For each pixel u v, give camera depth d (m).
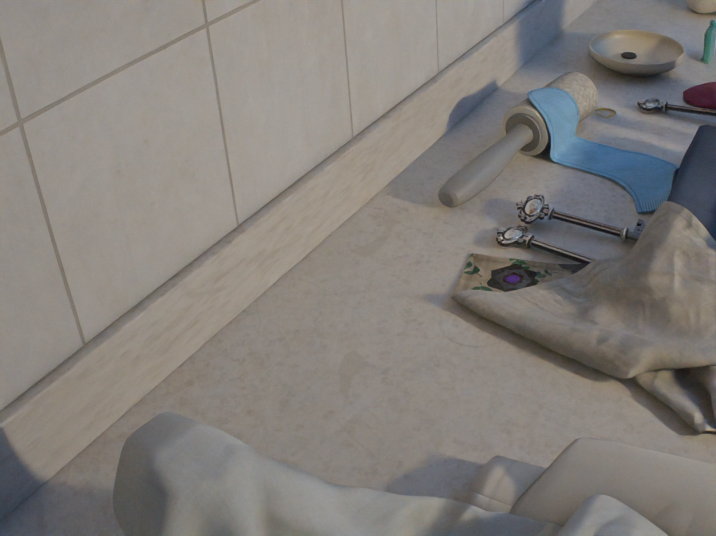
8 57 0.426
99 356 0.525
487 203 0.735
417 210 0.736
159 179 0.543
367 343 0.597
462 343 0.588
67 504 0.495
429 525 0.436
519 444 0.506
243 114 0.596
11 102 0.435
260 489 0.387
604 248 0.665
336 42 0.667
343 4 0.662
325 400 0.554
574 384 0.543
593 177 0.756
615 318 0.578
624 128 0.829
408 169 0.796
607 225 0.673
